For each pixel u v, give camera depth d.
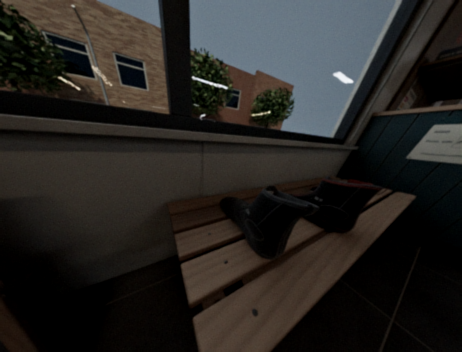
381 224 0.382
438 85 1.008
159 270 0.541
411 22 0.661
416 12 0.642
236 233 0.303
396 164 0.818
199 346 0.136
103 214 0.375
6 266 0.326
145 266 0.554
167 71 0.327
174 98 0.352
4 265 0.323
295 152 0.669
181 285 0.493
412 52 0.732
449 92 1.108
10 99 0.238
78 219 0.351
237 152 0.493
